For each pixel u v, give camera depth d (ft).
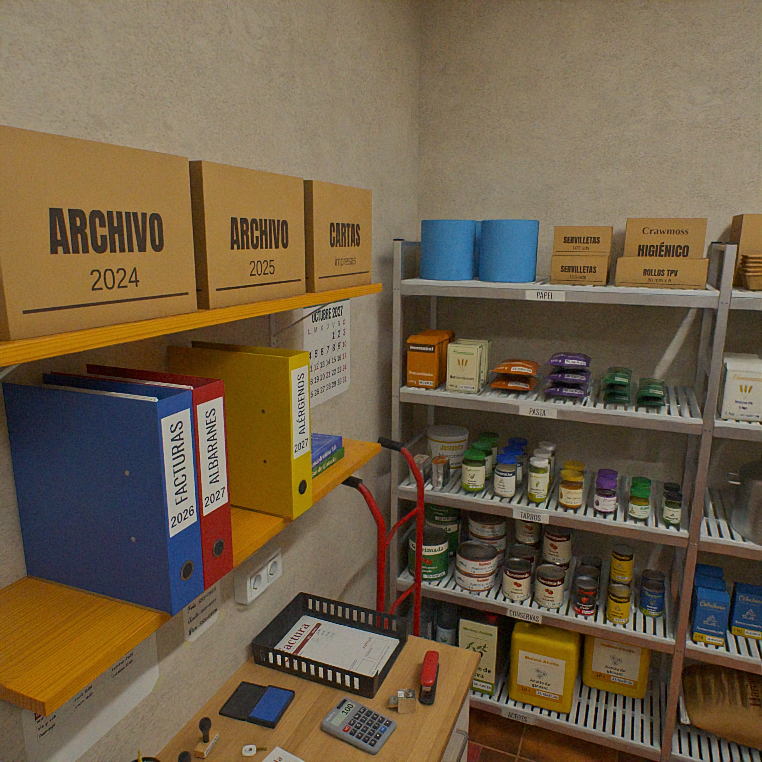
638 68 6.964
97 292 2.500
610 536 8.158
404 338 8.261
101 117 3.448
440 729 4.612
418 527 7.093
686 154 6.956
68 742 3.628
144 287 2.727
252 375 3.829
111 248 2.543
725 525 6.549
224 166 3.162
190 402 2.902
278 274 3.723
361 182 6.601
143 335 2.684
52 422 2.945
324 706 4.827
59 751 3.573
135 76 3.643
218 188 3.134
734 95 6.677
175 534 2.885
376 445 5.348
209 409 3.035
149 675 4.222
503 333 8.150
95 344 2.451
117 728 3.998
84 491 2.962
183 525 2.934
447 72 7.751
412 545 7.762
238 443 3.983
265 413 3.846
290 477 3.866
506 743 7.601
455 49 7.660
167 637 4.370
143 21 3.660
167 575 2.876
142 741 4.230
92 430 2.860
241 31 4.510
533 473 6.948
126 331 2.593
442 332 7.659
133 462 2.808
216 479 3.138
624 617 6.893
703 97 6.787
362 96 6.434
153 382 3.209
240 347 4.107
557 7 7.145
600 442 7.960
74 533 3.048
